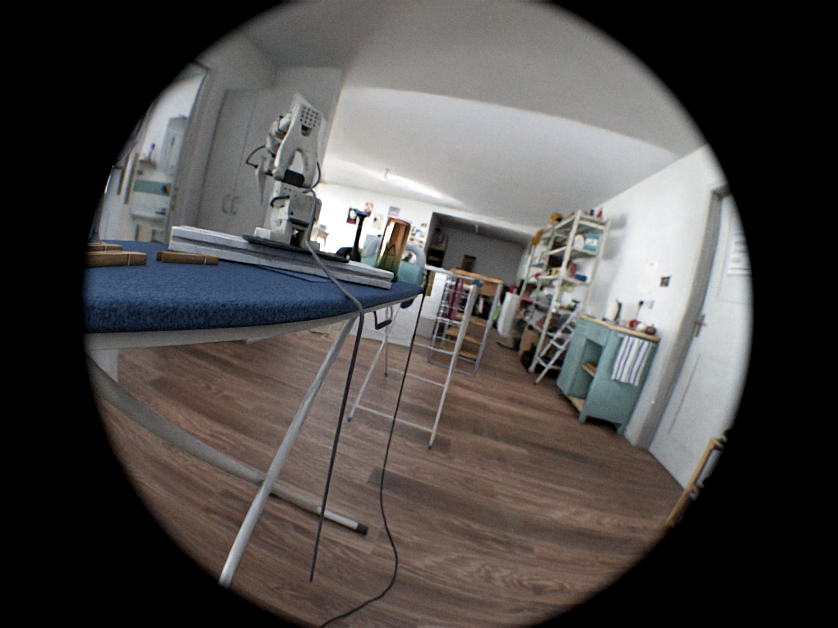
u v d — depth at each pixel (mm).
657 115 1844
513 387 2879
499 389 2725
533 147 3054
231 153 2117
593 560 969
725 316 1615
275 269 403
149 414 287
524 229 6767
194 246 350
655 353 2174
